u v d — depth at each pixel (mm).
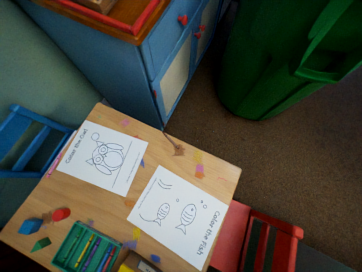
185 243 483
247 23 651
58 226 501
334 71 552
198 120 1166
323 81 534
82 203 520
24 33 560
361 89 1235
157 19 416
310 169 1056
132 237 490
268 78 715
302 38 517
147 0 407
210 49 1366
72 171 550
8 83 577
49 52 649
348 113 1177
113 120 609
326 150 1095
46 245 471
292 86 728
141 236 491
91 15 377
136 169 551
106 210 514
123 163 557
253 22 600
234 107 1101
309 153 1089
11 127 584
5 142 585
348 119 1163
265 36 588
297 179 1037
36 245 458
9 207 791
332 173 1049
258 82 768
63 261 465
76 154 568
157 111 837
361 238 942
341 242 935
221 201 520
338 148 1099
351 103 1201
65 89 778
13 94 602
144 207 514
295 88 740
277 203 994
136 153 568
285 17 504
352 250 925
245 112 1077
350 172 1051
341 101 1207
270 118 1168
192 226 497
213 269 894
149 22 391
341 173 1049
